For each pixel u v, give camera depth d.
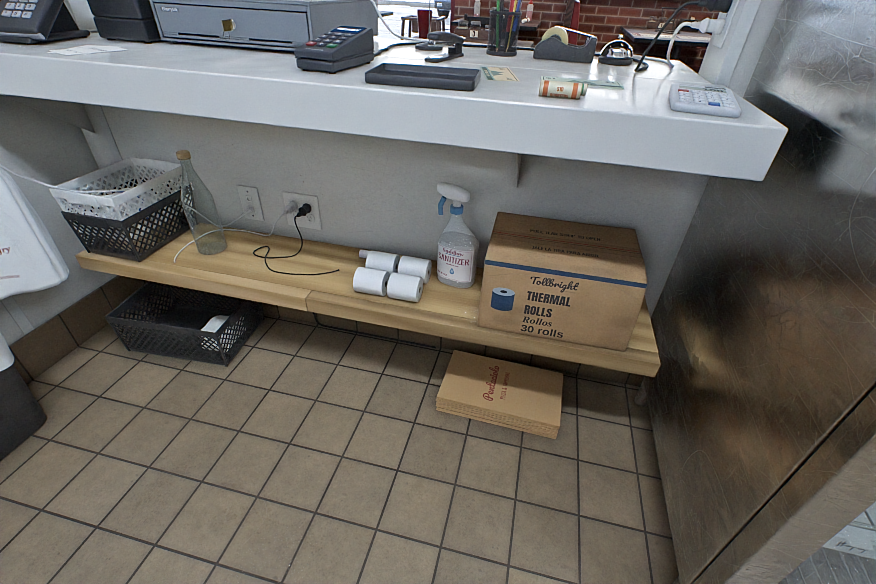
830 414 0.524
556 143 0.733
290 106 0.806
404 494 1.105
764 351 0.680
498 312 1.046
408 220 1.290
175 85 0.836
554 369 1.474
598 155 0.728
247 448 1.193
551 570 0.976
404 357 1.500
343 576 0.950
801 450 0.562
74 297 1.448
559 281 0.960
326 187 1.291
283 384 1.381
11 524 1.009
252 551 0.983
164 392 1.337
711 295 0.898
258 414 1.285
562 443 1.245
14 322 1.286
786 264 0.662
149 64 0.849
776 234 0.702
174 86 0.837
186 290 1.687
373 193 1.266
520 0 1.073
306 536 1.014
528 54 1.174
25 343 1.314
